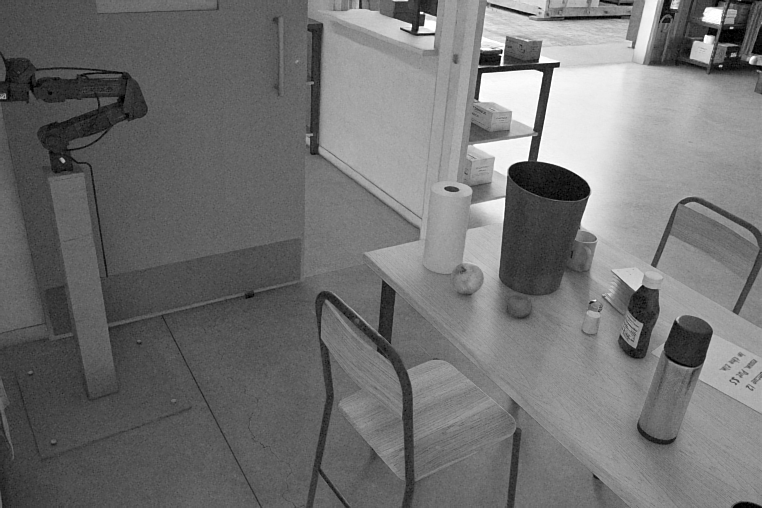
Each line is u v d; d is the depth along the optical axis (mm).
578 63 8071
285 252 3006
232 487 2051
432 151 3338
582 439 1290
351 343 1478
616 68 7976
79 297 2140
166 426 2262
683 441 1301
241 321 2839
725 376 1494
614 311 1713
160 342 2671
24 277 2495
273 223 2906
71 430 2195
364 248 3491
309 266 3287
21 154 2253
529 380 1442
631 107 6404
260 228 2883
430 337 2827
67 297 2186
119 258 2608
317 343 2737
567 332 1615
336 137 4410
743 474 1230
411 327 2883
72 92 1883
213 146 2604
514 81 7004
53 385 2383
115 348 2597
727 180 4782
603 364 1509
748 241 2031
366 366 1450
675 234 2297
